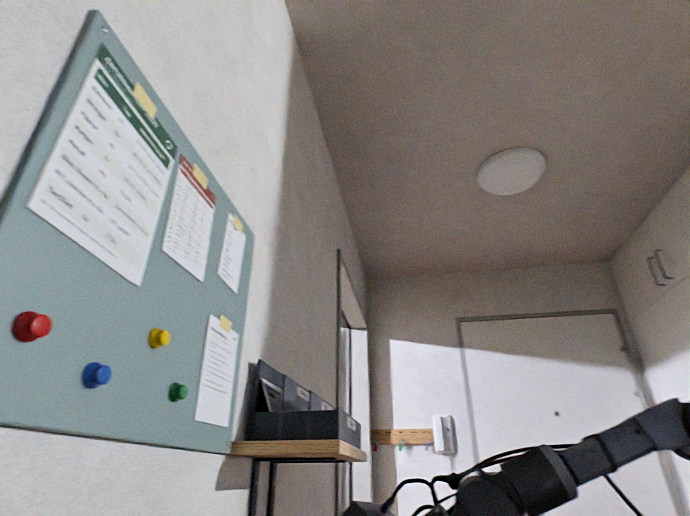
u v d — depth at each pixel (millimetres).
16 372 312
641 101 1588
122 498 423
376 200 2146
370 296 2917
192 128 628
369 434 2404
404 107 1611
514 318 2671
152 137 506
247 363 765
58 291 355
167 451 504
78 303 375
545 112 1634
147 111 499
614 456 430
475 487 435
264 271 894
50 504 342
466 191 2081
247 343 772
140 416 447
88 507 380
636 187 2055
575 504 2175
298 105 1330
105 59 433
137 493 446
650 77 1493
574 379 2448
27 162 337
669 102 1592
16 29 345
